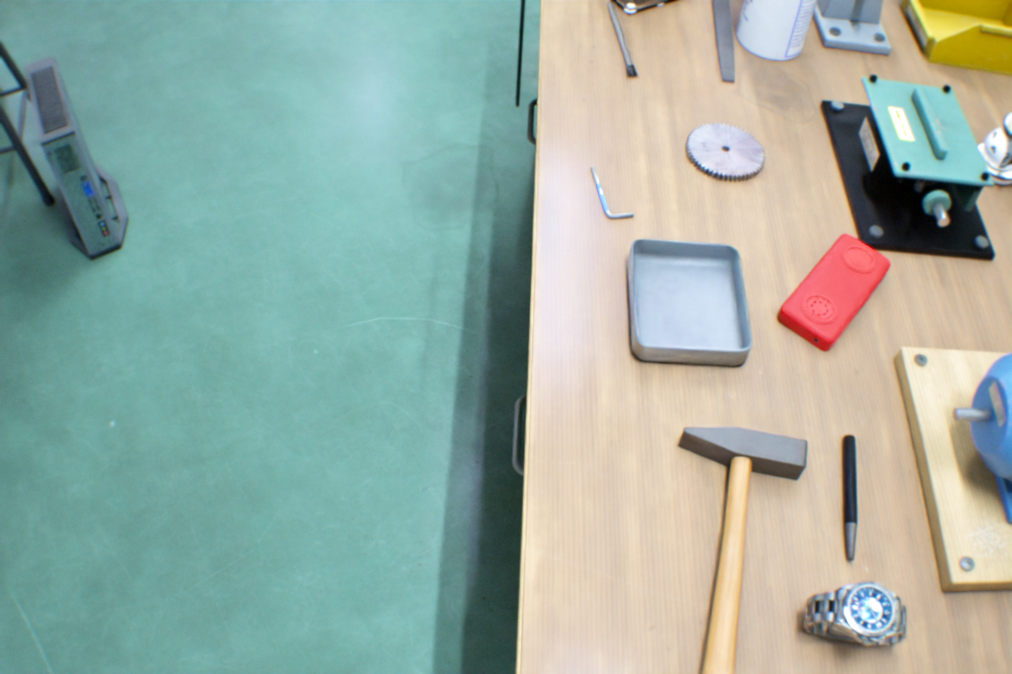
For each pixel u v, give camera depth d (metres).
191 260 1.870
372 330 1.778
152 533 1.498
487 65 2.299
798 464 0.669
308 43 2.340
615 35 1.027
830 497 0.679
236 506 1.539
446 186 2.024
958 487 0.664
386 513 1.546
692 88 0.973
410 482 1.584
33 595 1.411
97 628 1.387
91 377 1.684
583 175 0.880
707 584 0.635
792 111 0.959
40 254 1.869
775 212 0.862
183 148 2.080
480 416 1.671
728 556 0.628
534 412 0.717
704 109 0.952
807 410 0.727
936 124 0.827
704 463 0.695
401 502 1.560
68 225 1.909
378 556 1.498
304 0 2.469
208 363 1.716
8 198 1.972
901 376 0.742
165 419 1.636
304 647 1.396
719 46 1.013
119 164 2.044
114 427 1.620
